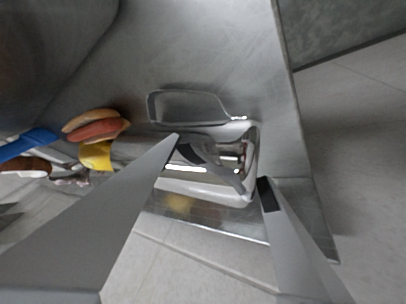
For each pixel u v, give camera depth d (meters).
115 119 0.139
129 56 0.105
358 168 0.187
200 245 0.195
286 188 0.172
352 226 0.144
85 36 0.086
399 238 0.124
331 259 0.109
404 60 0.342
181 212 0.215
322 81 0.446
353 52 0.531
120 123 0.143
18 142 0.253
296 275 0.058
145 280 0.190
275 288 0.132
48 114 0.224
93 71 0.127
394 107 0.241
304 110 0.356
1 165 0.348
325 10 0.525
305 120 0.321
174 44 0.090
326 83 0.423
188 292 0.159
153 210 0.247
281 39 0.075
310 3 0.521
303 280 0.056
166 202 0.249
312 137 0.268
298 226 0.073
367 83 0.332
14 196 1.348
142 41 0.094
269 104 0.106
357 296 0.110
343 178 0.185
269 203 0.086
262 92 0.100
